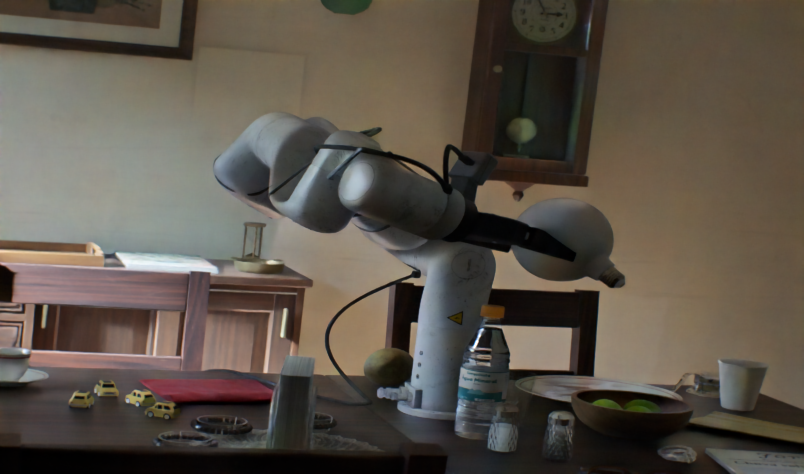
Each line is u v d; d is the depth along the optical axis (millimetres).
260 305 3526
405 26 3913
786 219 4293
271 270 3576
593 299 2793
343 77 3886
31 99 3681
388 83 3921
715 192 4220
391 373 2362
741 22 4173
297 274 3622
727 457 2021
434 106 3963
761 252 4285
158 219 3804
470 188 1745
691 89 4158
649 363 4235
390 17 3899
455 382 2168
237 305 3511
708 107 4180
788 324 4340
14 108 3673
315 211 1700
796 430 2253
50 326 3420
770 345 4333
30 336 3386
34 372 2214
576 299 2791
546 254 1778
